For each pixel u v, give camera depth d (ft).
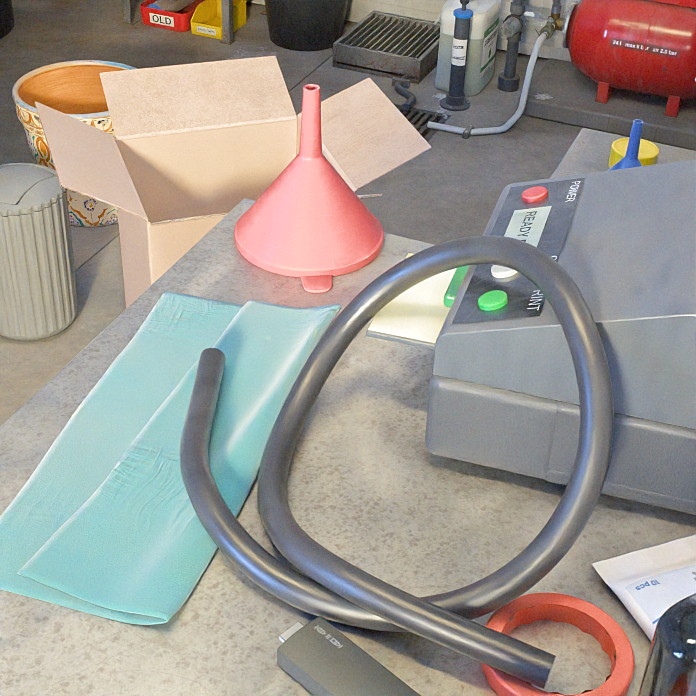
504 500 2.282
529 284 2.230
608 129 10.258
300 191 2.889
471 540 2.192
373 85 6.867
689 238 2.212
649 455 2.176
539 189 2.543
